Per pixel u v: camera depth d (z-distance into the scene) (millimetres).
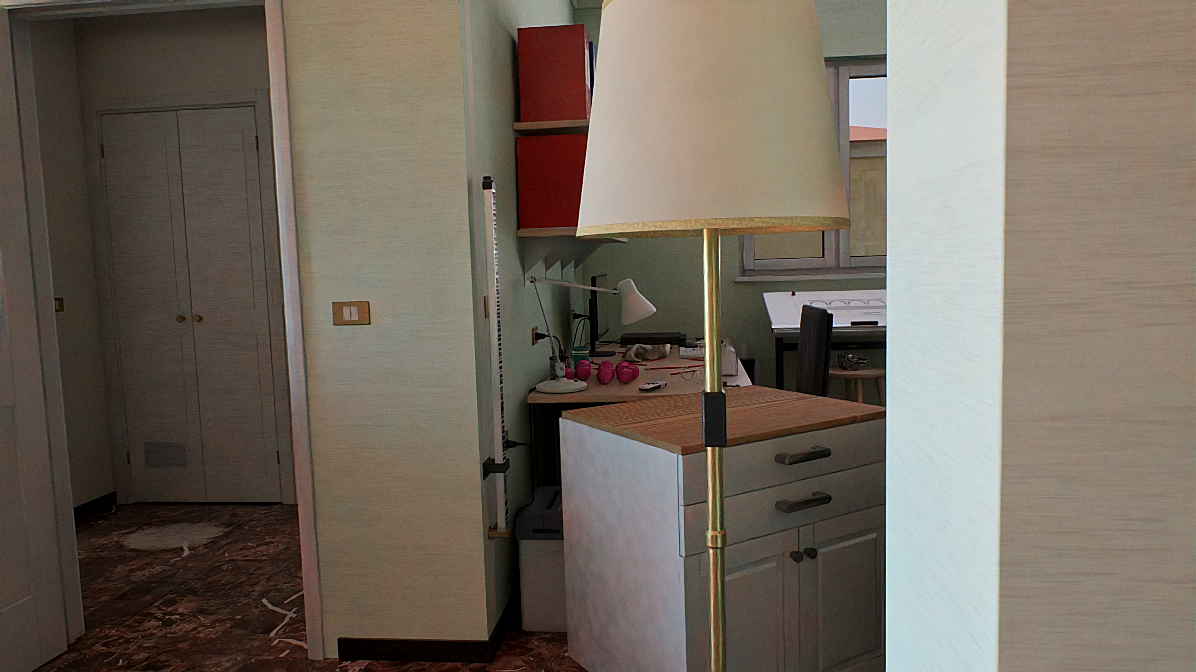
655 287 4951
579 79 3004
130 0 2449
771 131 846
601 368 3246
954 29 595
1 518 2444
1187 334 510
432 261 2420
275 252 4150
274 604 3000
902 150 744
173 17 4102
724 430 1002
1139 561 526
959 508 607
